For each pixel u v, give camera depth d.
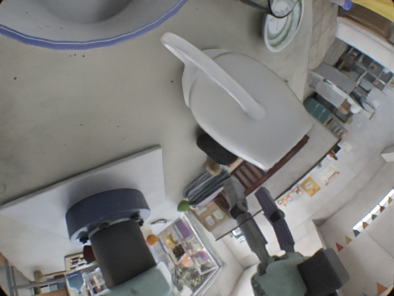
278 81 0.110
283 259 0.079
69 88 0.100
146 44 0.114
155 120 0.189
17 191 0.118
